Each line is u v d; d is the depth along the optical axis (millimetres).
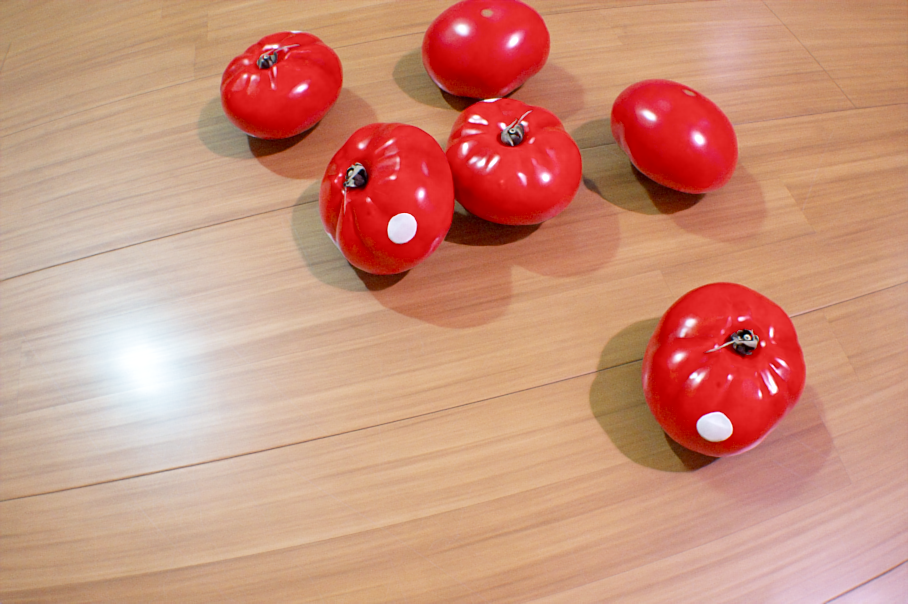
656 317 467
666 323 404
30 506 387
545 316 468
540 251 498
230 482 403
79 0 715
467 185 464
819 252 499
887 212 524
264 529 387
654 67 617
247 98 507
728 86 605
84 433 417
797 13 686
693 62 623
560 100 588
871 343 454
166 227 512
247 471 407
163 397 433
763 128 574
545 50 556
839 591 360
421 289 480
